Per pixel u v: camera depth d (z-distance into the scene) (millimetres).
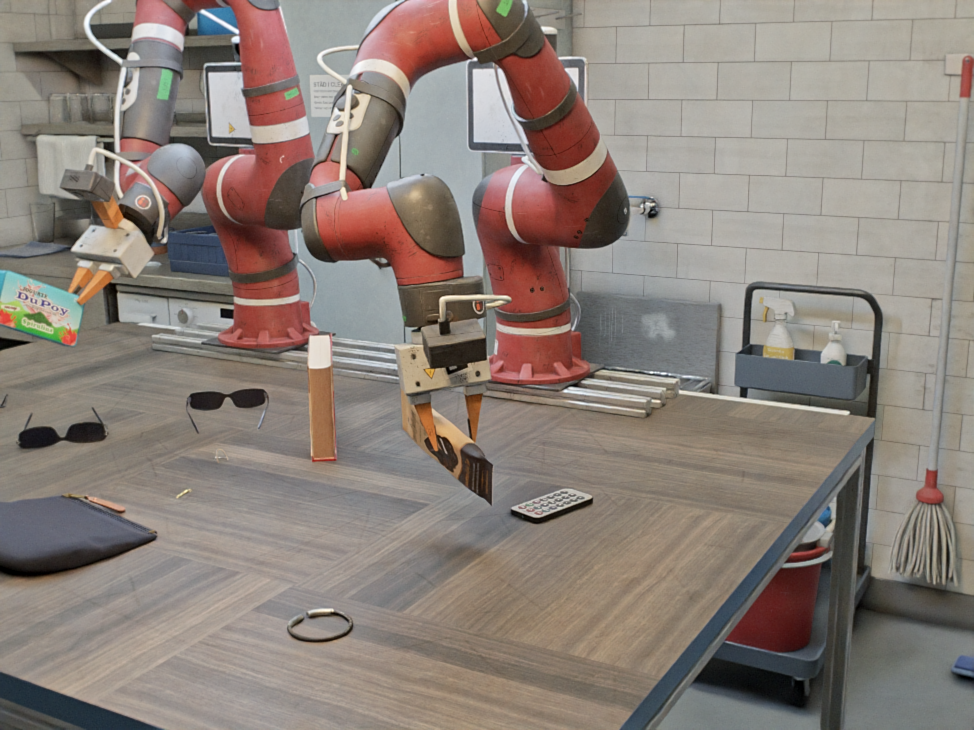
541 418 2002
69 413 2057
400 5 1679
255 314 2394
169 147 1910
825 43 3038
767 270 3244
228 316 3461
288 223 2201
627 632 1233
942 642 3116
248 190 2199
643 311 3420
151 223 1826
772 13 3086
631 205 3398
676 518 1548
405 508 1593
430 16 1638
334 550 1454
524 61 1655
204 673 1156
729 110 3198
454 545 1466
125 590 1344
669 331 3394
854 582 2042
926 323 3068
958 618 3191
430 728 1055
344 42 3118
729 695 2864
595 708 1086
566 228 1899
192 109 4119
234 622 1264
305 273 3351
